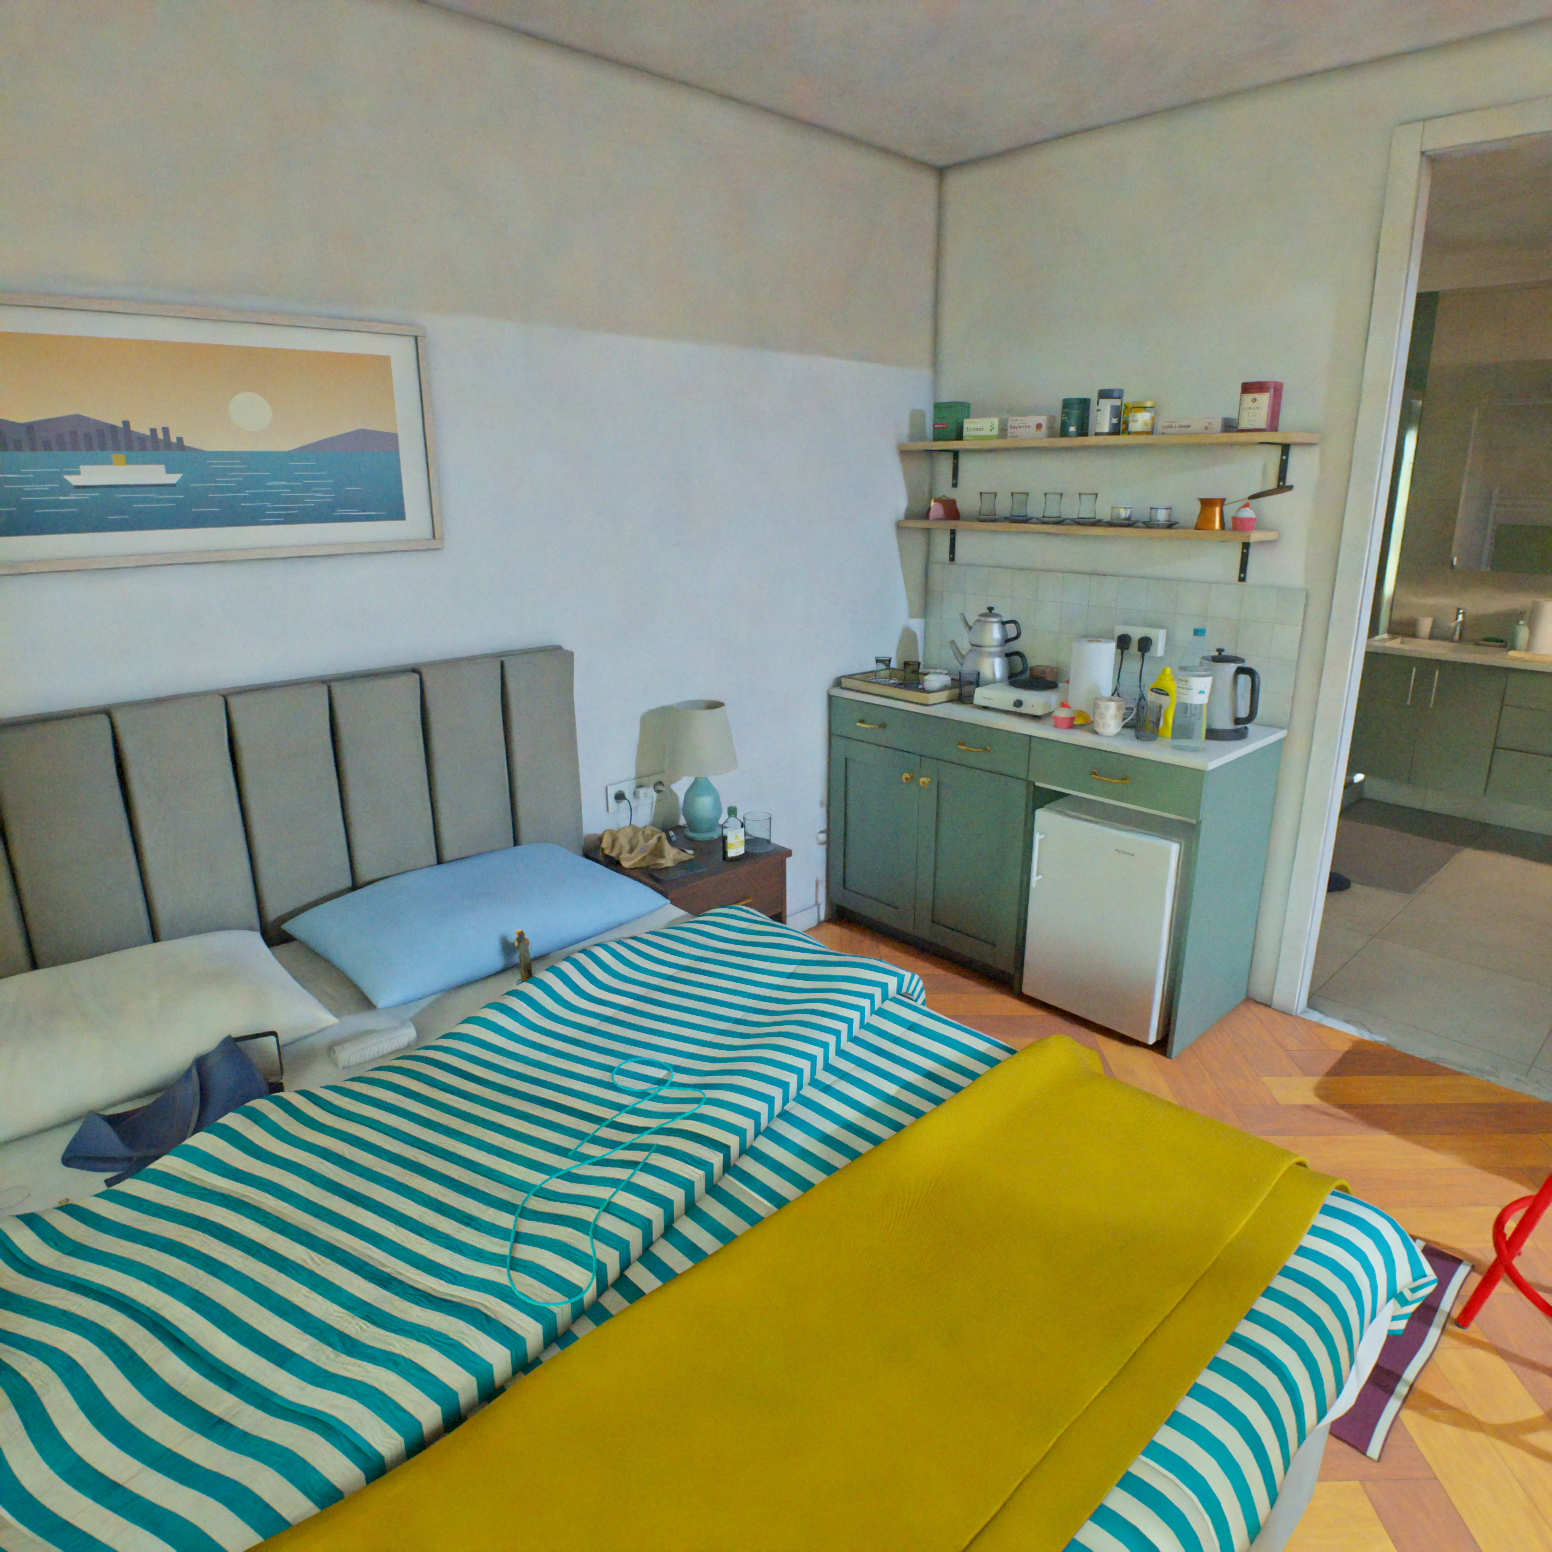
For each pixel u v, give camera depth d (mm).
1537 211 3118
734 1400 1058
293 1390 1049
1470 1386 1761
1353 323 2564
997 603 3528
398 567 2368
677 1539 913
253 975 1833
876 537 3501
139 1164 1451
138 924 2053
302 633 2247
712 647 3090
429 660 2470
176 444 1984
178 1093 1607
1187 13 2185
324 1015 1803
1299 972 3004
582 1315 1195
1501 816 4715
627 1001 1868
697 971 1985
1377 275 2489
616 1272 1232
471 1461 949
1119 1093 1565
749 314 2924
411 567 2390
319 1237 1273
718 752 2859
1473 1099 2611
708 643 3076
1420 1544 1488
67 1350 1091
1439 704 4410
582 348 2578
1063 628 3359
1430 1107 2581
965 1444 1002
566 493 2635
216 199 1952
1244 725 2800
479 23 2224
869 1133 1537
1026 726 2932
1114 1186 1385
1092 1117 1530
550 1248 1234
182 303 1951
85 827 1950
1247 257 2716
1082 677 2981
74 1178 1460
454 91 2220
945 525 3391
